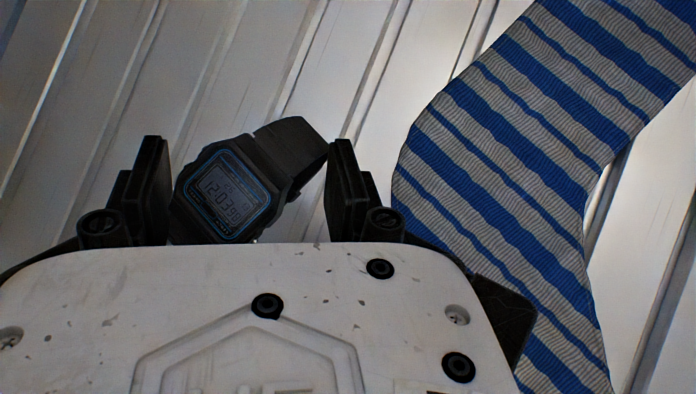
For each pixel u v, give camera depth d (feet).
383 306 0.311
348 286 0.322
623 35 0.834
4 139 0.975
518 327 0.401
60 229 0.944
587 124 0.831
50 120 0.967
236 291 0.306
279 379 0.262
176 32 0.952
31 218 0.951
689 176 0.814
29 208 0.954
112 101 0.955
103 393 0.244
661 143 0.825
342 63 0.906
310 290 0.314
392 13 0.924
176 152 0.952
